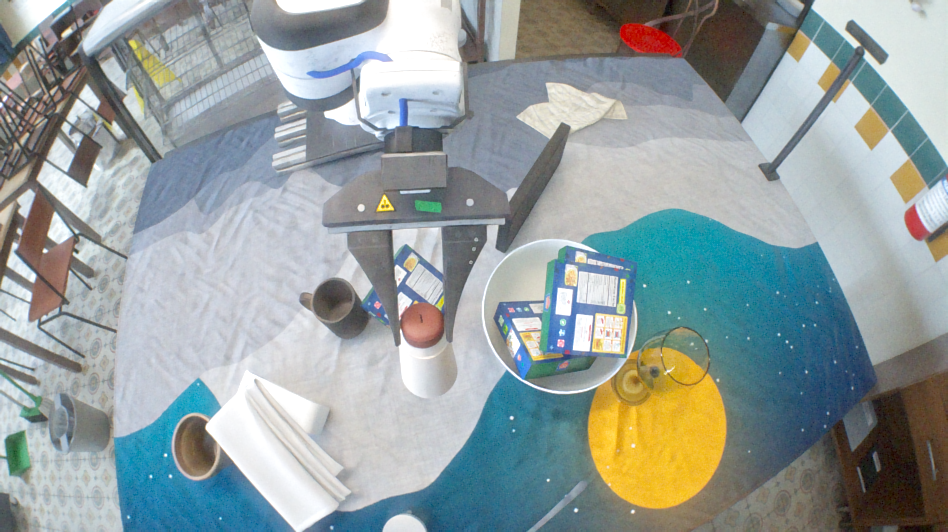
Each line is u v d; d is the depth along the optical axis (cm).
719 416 60.5
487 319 61.2
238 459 47.8
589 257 56.7
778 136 160.2
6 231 87.0
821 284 72.7
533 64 103.7
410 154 22.2
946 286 74.5
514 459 58.6
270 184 83.3
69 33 224.4
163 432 57.2
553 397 63.1
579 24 254.1
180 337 66.2
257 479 47.9
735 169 87.9
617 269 53.2
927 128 70.6
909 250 93.7
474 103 94.8
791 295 71.4
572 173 84.5
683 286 72.3
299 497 48.9
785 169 162.2
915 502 63.9
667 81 103.7
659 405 62.0
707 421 60.2
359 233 28.7
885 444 102.8
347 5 21.9
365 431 60.2
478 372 65.0
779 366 64.1
